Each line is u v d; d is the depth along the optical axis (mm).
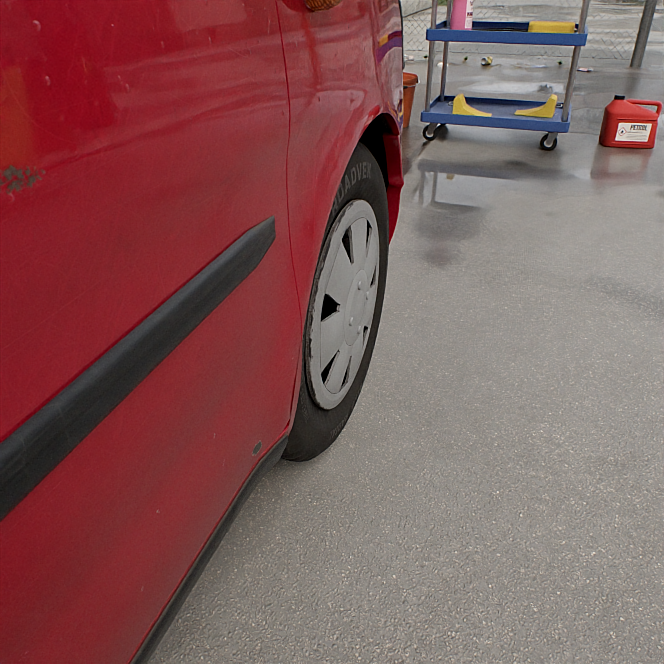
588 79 4485
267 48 528
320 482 1088
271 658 817
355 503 1046
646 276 1767
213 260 509
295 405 783
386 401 1283
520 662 810
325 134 706
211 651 826
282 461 1133
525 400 1283
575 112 3570
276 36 542
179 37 407
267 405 702
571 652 821
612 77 4549
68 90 321
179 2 404
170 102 405
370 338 1261
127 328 413
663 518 1014
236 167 510
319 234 724
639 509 1031
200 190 463
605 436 1186
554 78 4529
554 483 1082
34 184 306
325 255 889
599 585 908
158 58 388
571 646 828
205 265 498
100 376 383
